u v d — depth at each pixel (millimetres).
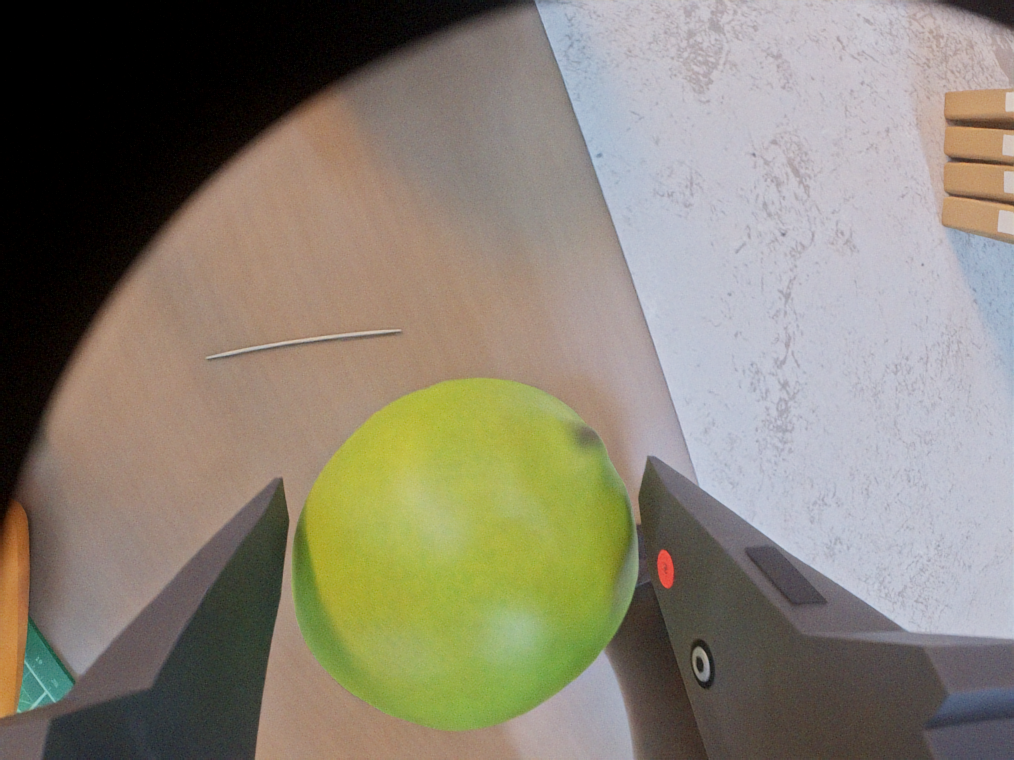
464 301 158
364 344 154
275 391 149
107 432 124
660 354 190
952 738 68
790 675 89
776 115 142
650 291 175
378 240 134
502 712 117
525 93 117
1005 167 141
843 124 148
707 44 118
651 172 147
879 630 89
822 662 82
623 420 203
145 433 133
